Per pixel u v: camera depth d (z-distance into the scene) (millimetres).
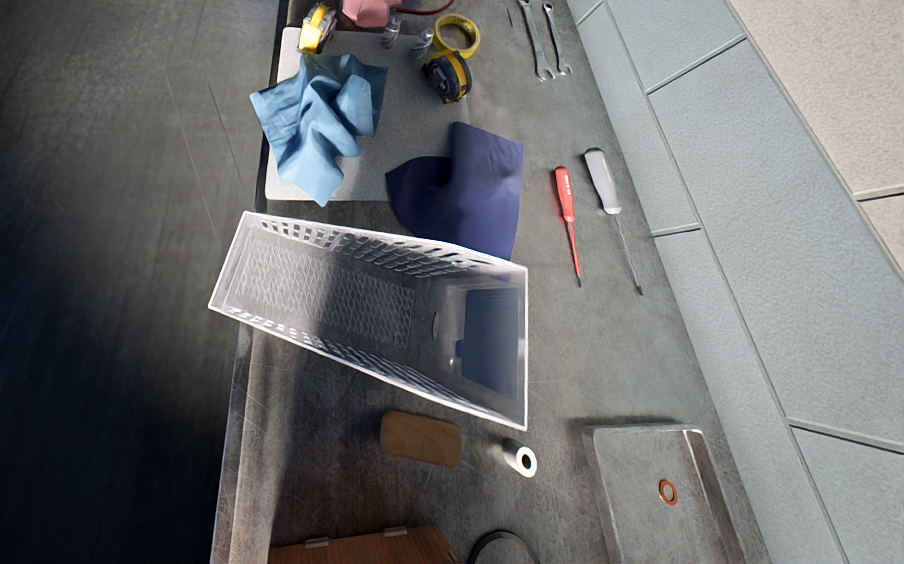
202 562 986
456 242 635
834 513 436
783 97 509
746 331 532
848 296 437
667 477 514
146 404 1124
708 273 586
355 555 423
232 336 1228
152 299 1253
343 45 805
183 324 1229
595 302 616
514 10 916
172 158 1484
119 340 1191
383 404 522
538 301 607
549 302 608
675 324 613
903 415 393
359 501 473
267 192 640
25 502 1003
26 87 1559
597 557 472
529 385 551
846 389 434
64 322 1197
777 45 520
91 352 1169
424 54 794
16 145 1443
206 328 1231
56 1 1780
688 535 488
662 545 481
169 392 1143
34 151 1440
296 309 564
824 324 455
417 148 709
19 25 1696
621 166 742
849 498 426
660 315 617
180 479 1056
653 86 701
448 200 645
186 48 1734
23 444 1055
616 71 787
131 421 1103
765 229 519
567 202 677
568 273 633
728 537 483
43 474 1031
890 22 420
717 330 568
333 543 446
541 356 570
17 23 1700
